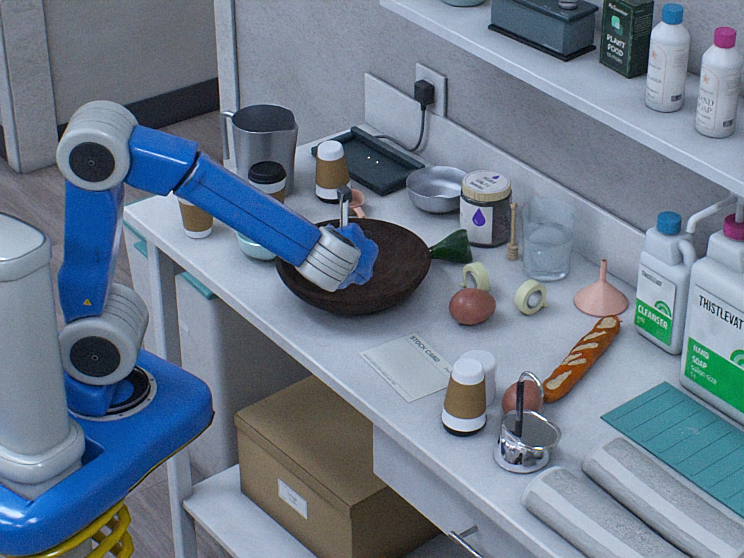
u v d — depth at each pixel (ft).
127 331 7.265
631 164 8.416
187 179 6.915
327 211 9.236
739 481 7.248
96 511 7.113
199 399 7.618
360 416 10.006
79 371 7.310
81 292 7.142
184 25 15.984
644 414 7.655
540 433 7.194
